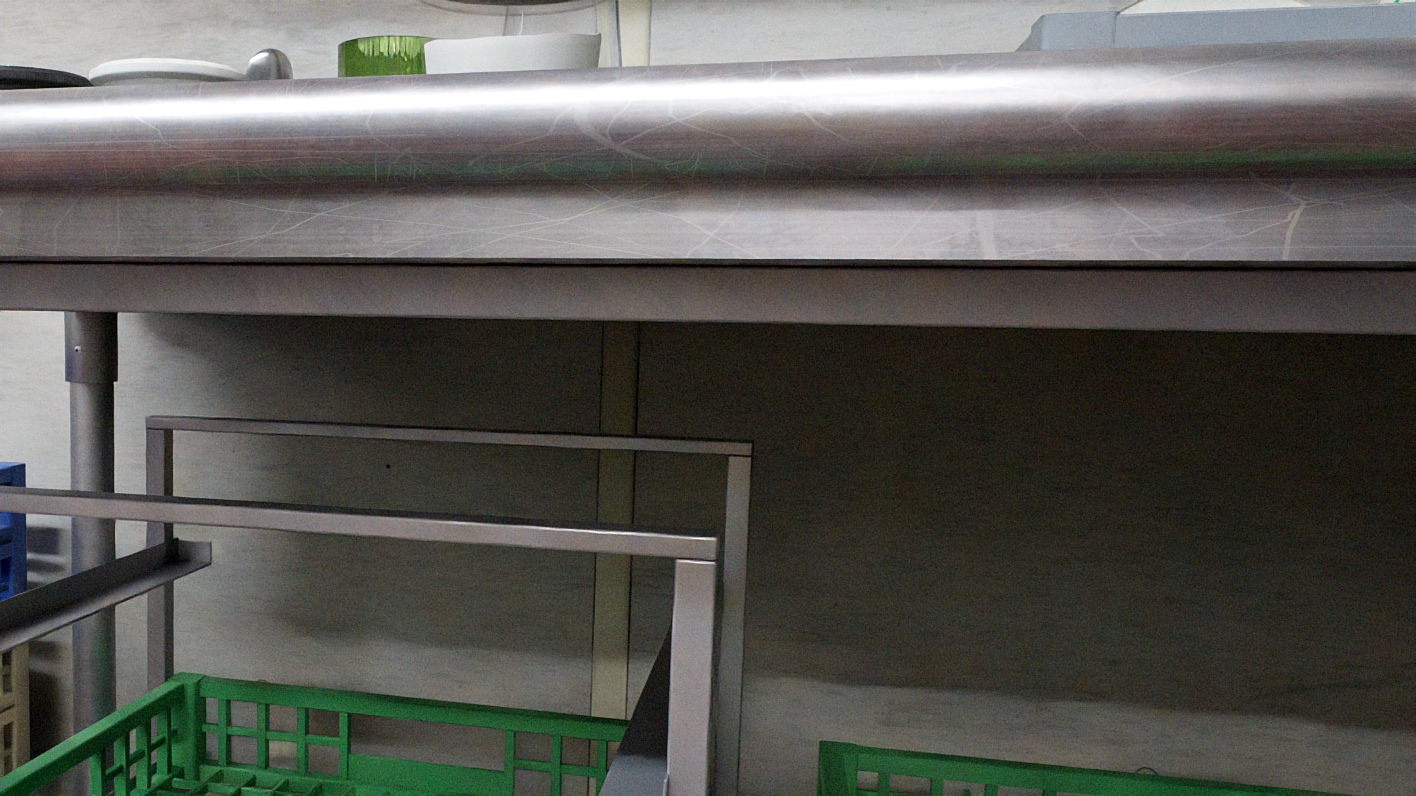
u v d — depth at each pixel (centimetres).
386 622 139.7
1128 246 47.2
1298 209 45.5
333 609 141.3
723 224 51.2
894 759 105.6
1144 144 43.7
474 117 49.6
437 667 138.5
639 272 59.6
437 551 137.2
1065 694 121.0
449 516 67.5
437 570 137.4
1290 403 113.5
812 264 56.8
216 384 142.6
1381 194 44.8
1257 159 43.3
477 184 53.8
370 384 137.5
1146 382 116.5
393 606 139.2
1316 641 114.7
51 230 59.7
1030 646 121.4
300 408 140.1
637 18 125.8
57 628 100.7
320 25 135.2
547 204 53.1
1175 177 46.5
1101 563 119.0
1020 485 120.3
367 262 62.9
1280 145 42.6
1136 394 116.8
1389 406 111.4
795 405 125.4
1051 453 119.3
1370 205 44.9
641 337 128.9
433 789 120.9
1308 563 114.3
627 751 74.3
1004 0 116.8
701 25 124.4
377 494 138.5
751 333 125.9
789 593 127.3
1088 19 53.9
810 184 50.1
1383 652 113.3
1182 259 46.7
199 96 53.2
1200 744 118.1
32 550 151.4
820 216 50.1
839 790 97.7
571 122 48.6
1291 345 113.0
